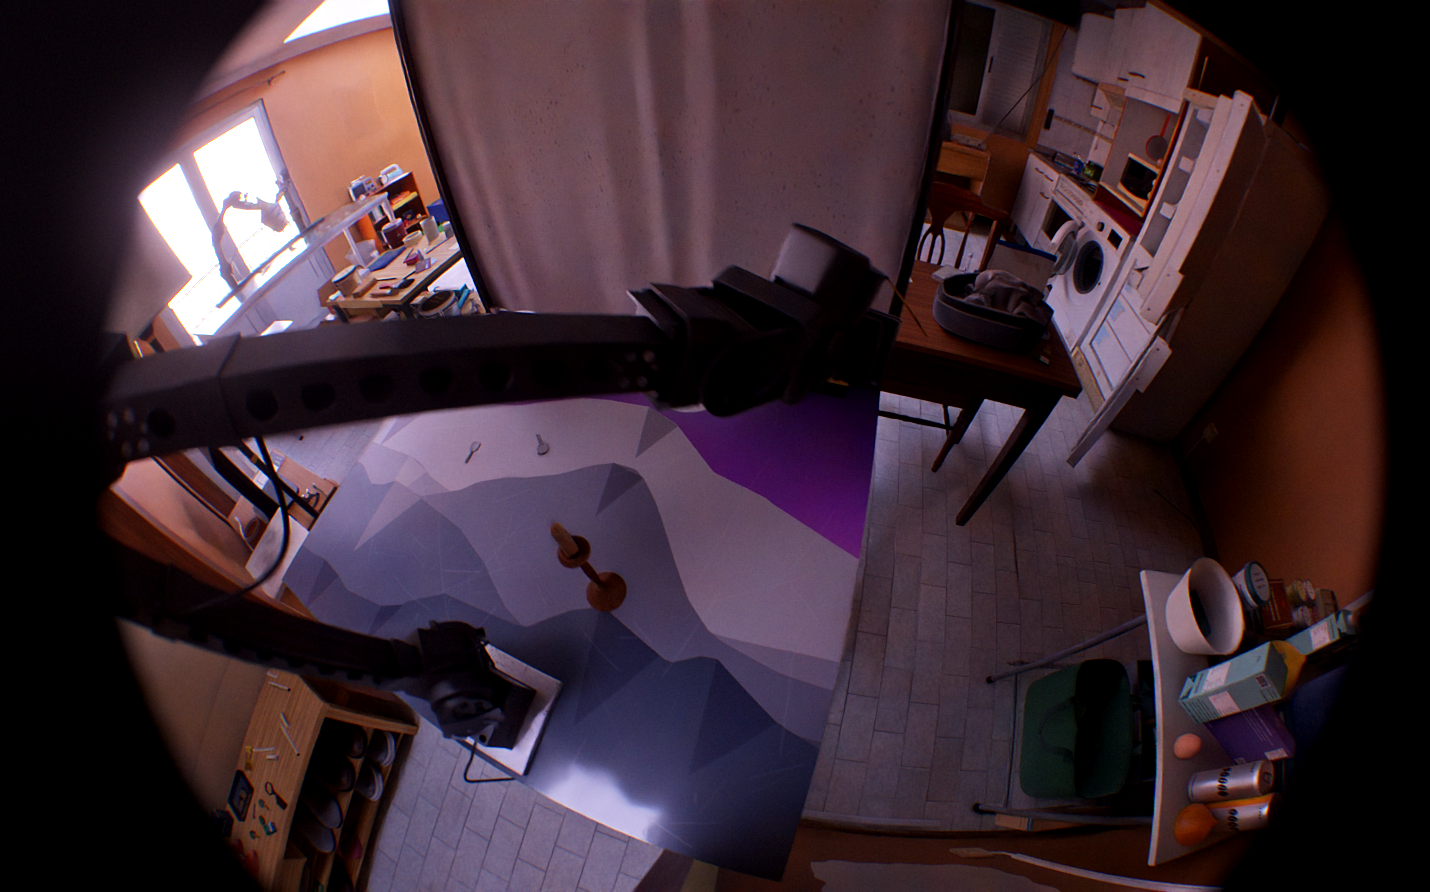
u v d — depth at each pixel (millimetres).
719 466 684
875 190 561
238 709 490
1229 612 413
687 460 691
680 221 700
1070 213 2043
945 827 828
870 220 602
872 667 1157
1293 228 579
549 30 441
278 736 518
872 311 364
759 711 458
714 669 491
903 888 403
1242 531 1041
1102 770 721
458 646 324
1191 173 633
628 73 498
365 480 660
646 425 738
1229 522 1135
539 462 689
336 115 1875
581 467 683
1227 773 236
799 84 465
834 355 305
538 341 175
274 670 625
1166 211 773
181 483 618
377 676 234
